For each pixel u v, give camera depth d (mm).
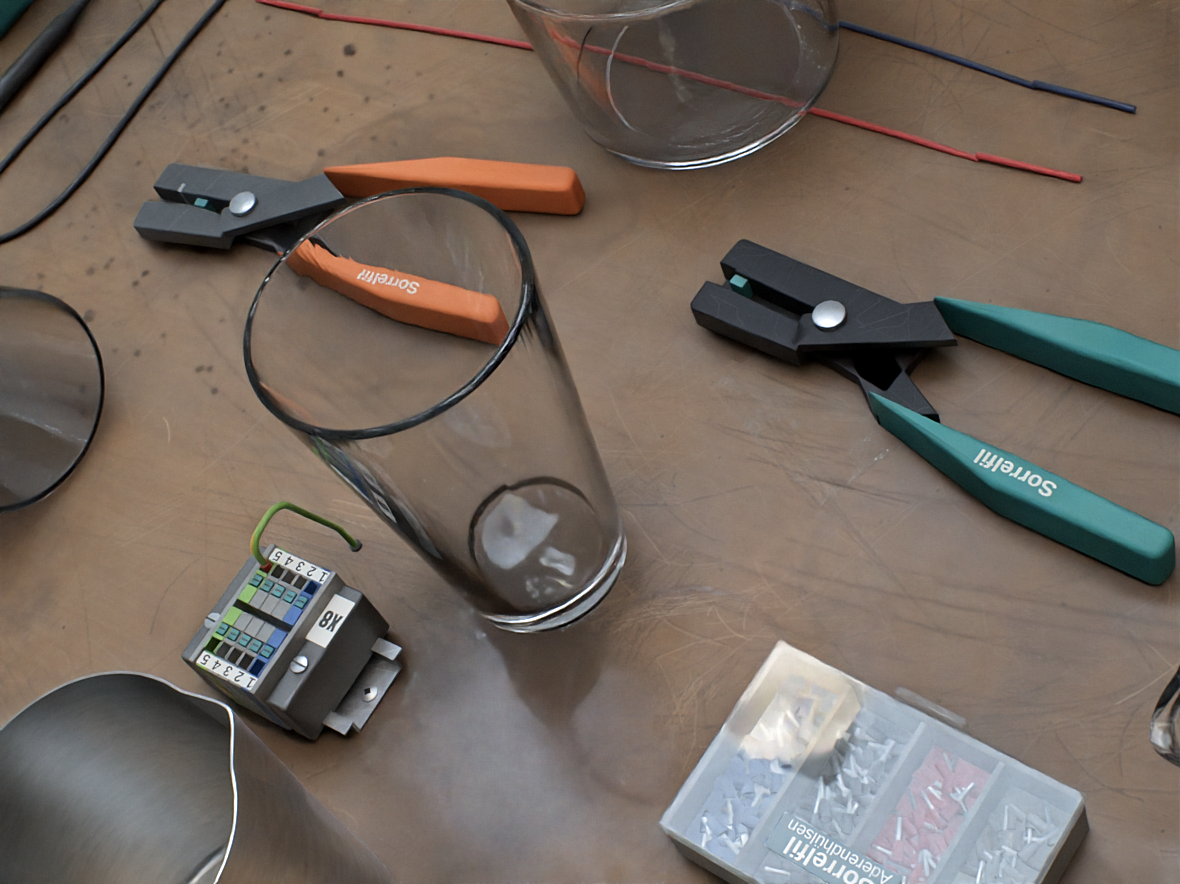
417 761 602
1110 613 559
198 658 607
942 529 592
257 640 602
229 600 623
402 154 761
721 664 589
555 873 566
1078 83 676
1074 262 633
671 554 617
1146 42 678
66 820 534
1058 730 544
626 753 581
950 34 708
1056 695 550
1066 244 639
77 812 536
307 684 598
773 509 615
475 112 762
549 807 579
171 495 696
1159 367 577
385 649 620
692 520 622
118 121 827
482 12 795
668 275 684
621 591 614
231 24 842
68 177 816
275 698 595
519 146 744
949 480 601
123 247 780
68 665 666
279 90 807
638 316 677
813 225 676
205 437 707
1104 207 642
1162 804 523
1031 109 676
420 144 761
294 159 779
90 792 537
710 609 601
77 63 860
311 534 666
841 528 603
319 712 608
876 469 611
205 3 856
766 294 651
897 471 609
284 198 745
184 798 563
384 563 650
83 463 719
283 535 670
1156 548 544
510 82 766
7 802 511
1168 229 629
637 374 663
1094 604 562
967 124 681
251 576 618
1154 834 519
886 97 700
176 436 712
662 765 575
